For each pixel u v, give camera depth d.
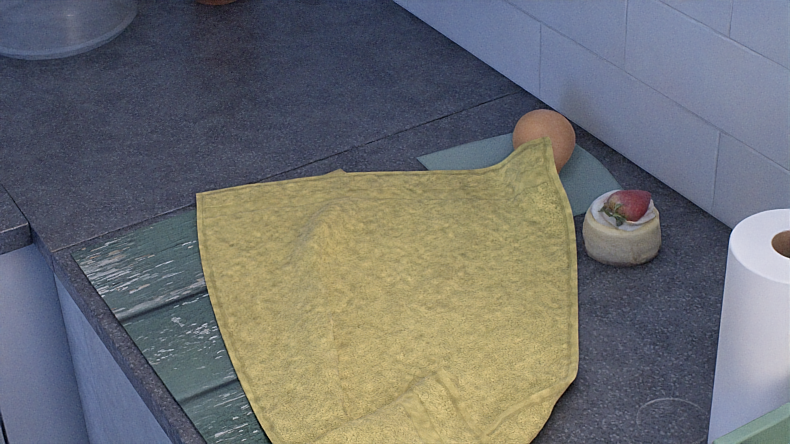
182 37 1.971
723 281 1.423
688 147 1.512
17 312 1.697
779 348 1.083
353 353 1.370
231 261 1.512
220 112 1.790
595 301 1.414
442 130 1.707
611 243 1.446
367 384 1.331
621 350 1.350
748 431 1.006
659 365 1.328
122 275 1.516
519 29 1.733
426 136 1.699
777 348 1.084
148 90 1.854
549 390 1.274
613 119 1.618
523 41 1.734
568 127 1.585
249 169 1.674
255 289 1.468
